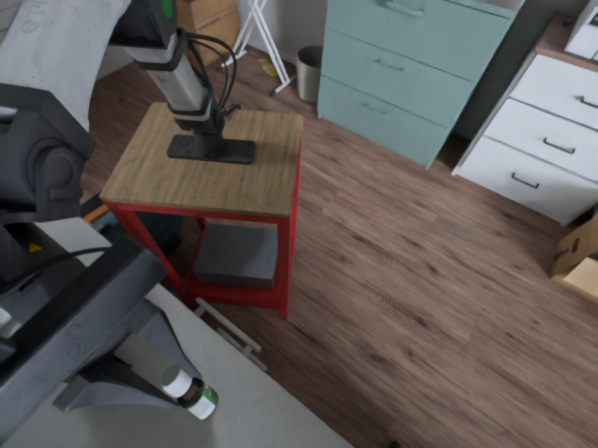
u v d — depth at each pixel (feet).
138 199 2.119
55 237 1.923
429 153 5.304
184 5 6.304
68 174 0.795
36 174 0.716
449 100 4.511
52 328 0.517
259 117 2.632
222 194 2.163
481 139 4.813
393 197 5.284
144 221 3.150
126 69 7.171
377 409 3.559
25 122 0.703
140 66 1.422
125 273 0.573
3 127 0.716
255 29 7.498
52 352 0.513
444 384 3.722
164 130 2.510
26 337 0.523
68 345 0.529
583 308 4.295
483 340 4.018
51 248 0.795
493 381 3.756
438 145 5.102
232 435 1.392
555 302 4.331
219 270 3.565
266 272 3.568
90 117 6.209
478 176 5.265
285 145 2.451
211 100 1.941
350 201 5.210
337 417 3.505
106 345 0.730
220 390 1.488
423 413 3.551
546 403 3.643
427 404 3.602
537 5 4.323
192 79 1.685
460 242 4.827
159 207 2.172
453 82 4.314
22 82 0.737
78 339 0.539
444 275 4.509
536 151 4.460
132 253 0.589
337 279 4.427
